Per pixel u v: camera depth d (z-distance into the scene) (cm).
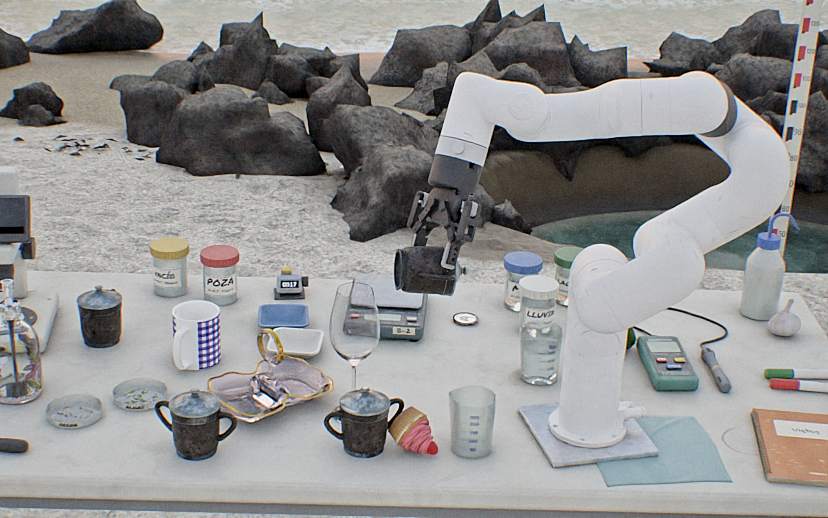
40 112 629.1
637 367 240.7
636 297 196.2
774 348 249.5
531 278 250.3
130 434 213.7
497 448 213.9
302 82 721.5
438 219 203.4
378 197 485.5
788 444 216.1
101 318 237.0
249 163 554.2
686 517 209.0
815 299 446.0
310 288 266.1
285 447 211.9
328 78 731.0
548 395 230.2
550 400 228.6
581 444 212.9
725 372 240.1
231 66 755.7
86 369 232.6
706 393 232.8
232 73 756.4
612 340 207.8
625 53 690.5
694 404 229.2
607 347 207.7
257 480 203.1
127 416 218.7
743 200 197.1
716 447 216.6
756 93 720.5
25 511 319.7
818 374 238.3
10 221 232.3
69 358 236.0
